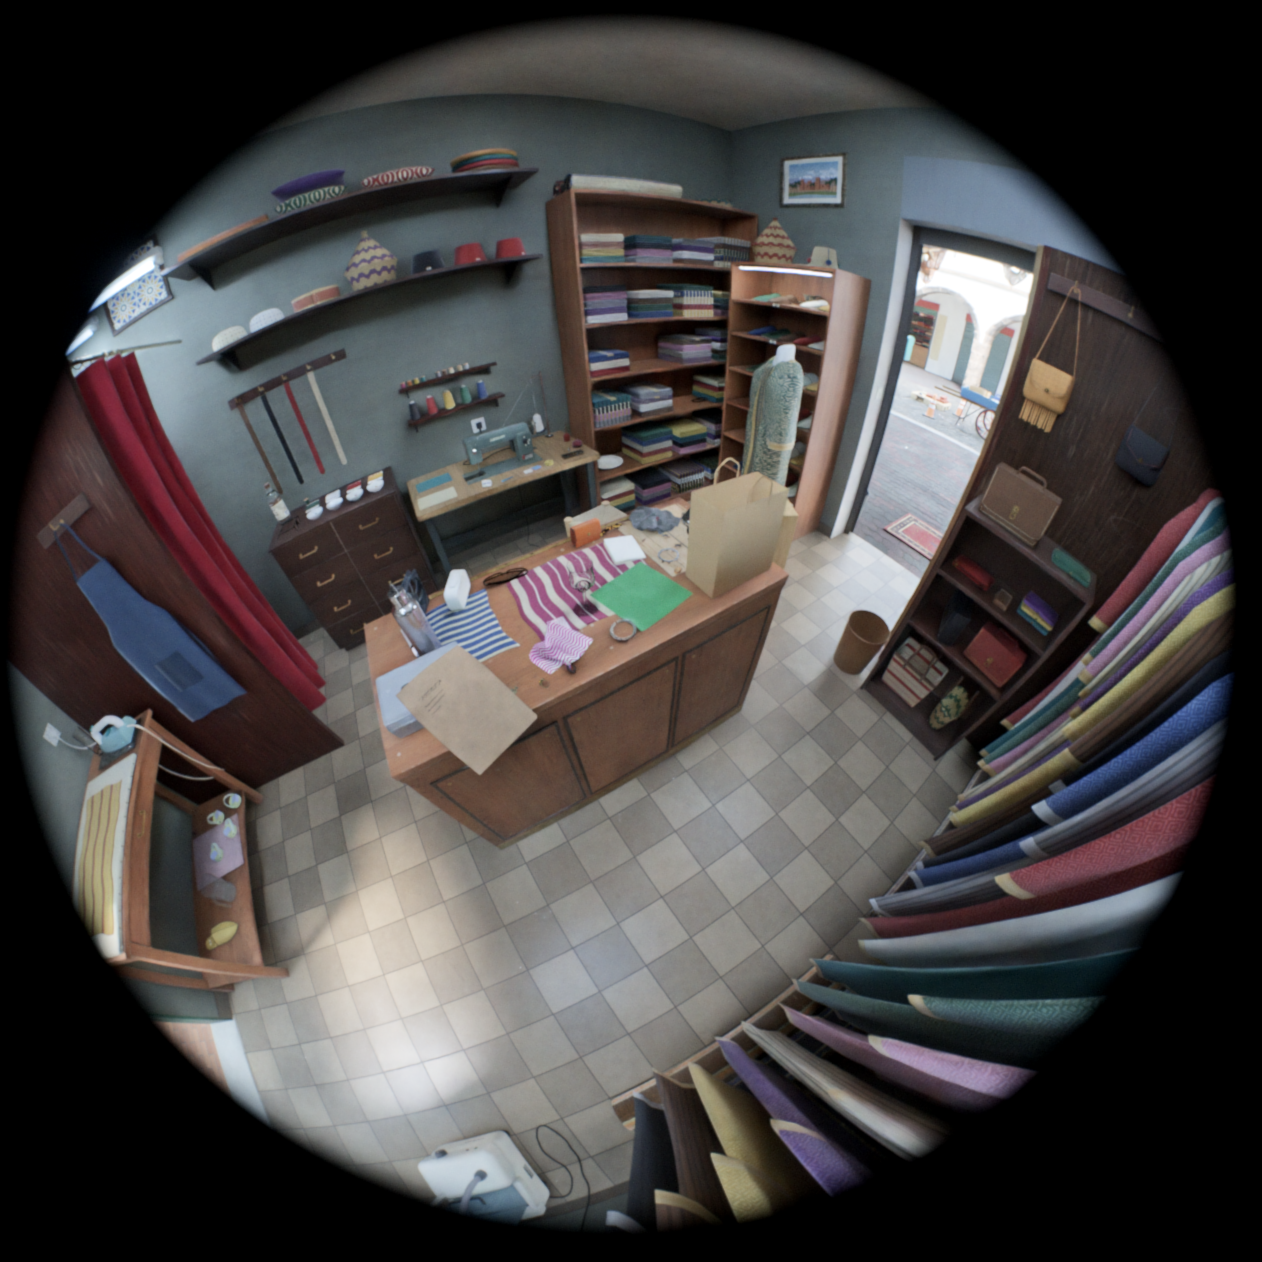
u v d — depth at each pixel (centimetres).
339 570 189.4
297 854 136.9
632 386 250.1
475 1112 69.4
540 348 211.1
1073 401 67.2
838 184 122.5
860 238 138.7
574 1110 73.3
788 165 133.9
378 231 118.1
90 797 60.6
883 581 247.2
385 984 102.7
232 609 117.1
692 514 107.0
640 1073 84.1
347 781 166.2
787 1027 84.4
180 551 91.7
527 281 177.6
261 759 151.3
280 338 126.8
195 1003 59.2
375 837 147.6
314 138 62.1
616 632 109.9
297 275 110.7
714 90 88.9
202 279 79.6
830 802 151.8
